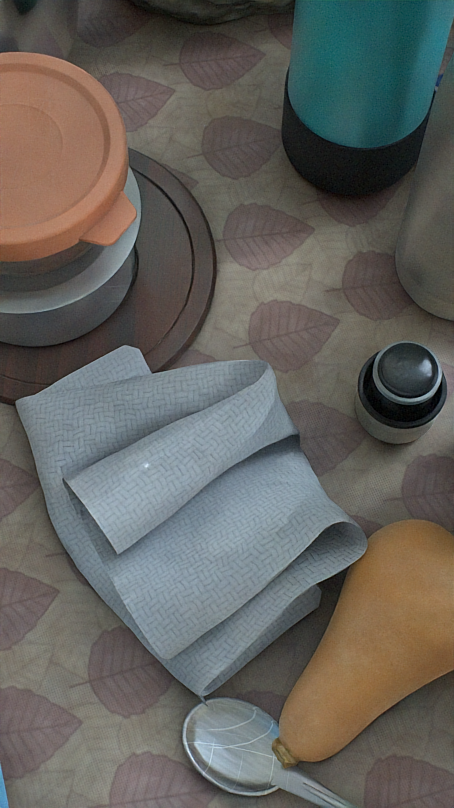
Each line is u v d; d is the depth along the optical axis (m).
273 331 0.633
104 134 0.545
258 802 0.545
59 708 0.559
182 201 0.654
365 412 0.587
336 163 0.630
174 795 0.545
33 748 0.552
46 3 0.603
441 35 0.558
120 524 0.532
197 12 0.688
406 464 0.606
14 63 0.557
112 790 0.545
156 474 0.534
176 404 0.563
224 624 0.543
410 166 0.654
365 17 0.529
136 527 0.536
